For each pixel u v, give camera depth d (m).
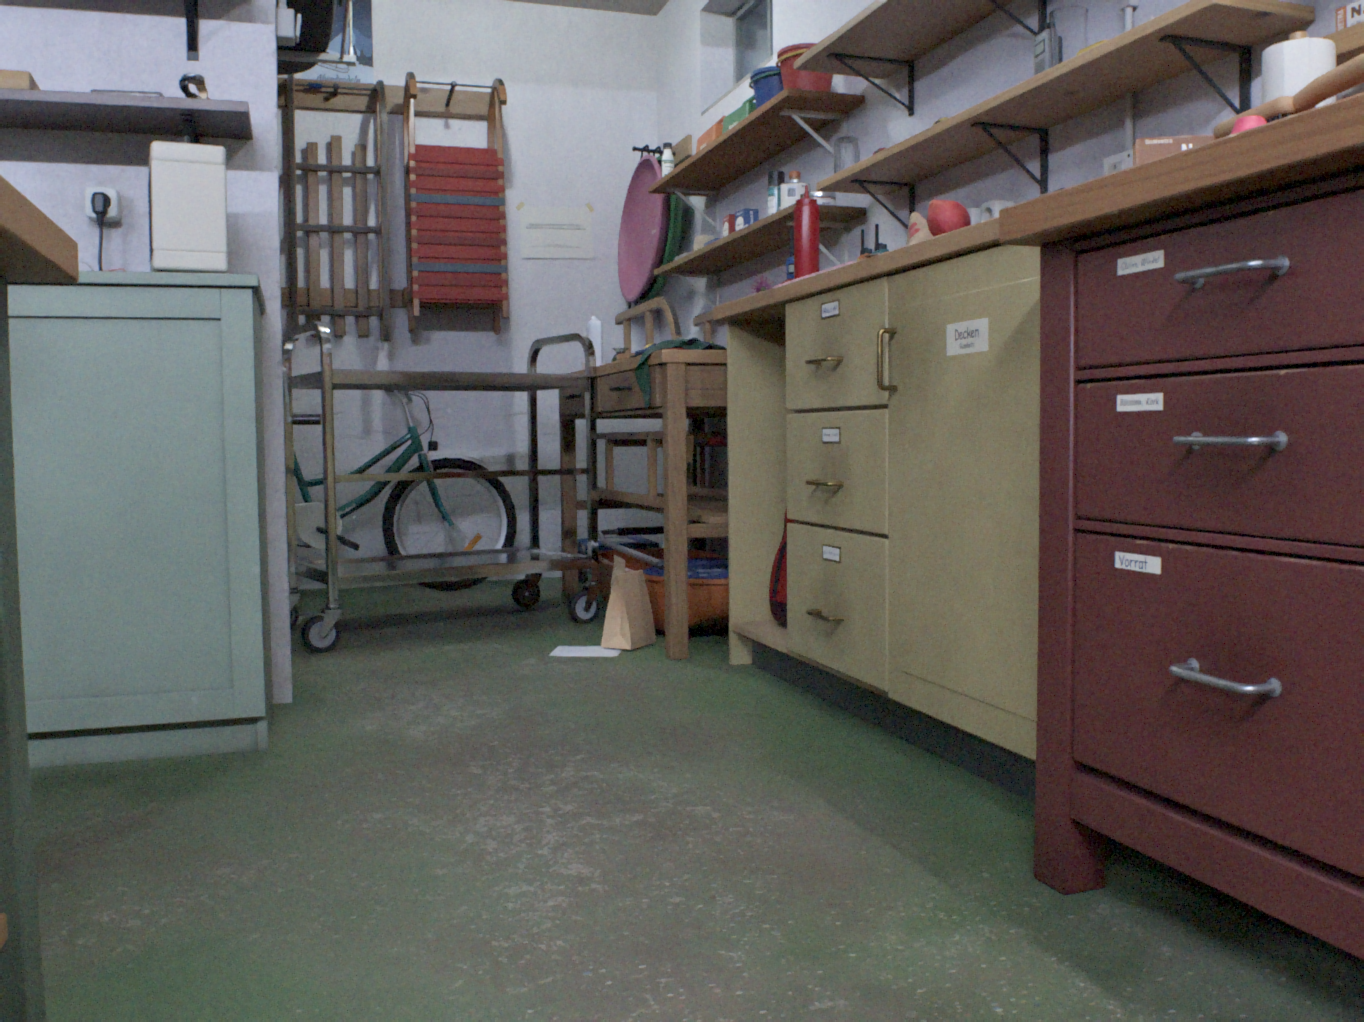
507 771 1.995
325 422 3.106
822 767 2.000
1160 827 1.259
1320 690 1.049
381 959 1.268
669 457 2.948
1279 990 1.159
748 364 2.879
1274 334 1.089
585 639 3.299
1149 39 1.777
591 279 4.769
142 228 2.385
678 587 2.973
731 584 2.896
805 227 2.427
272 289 2.473
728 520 2.900
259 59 2.438
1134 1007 1.135
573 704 2.496
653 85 4.807
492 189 4.329
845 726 2.280
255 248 2.457
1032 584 1.655
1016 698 1.700
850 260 3.178
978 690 1.797
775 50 3.622
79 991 1.185
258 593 2.091
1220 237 1.151
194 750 2.099
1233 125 1.208
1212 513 1.174
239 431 2.066
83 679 2.012
